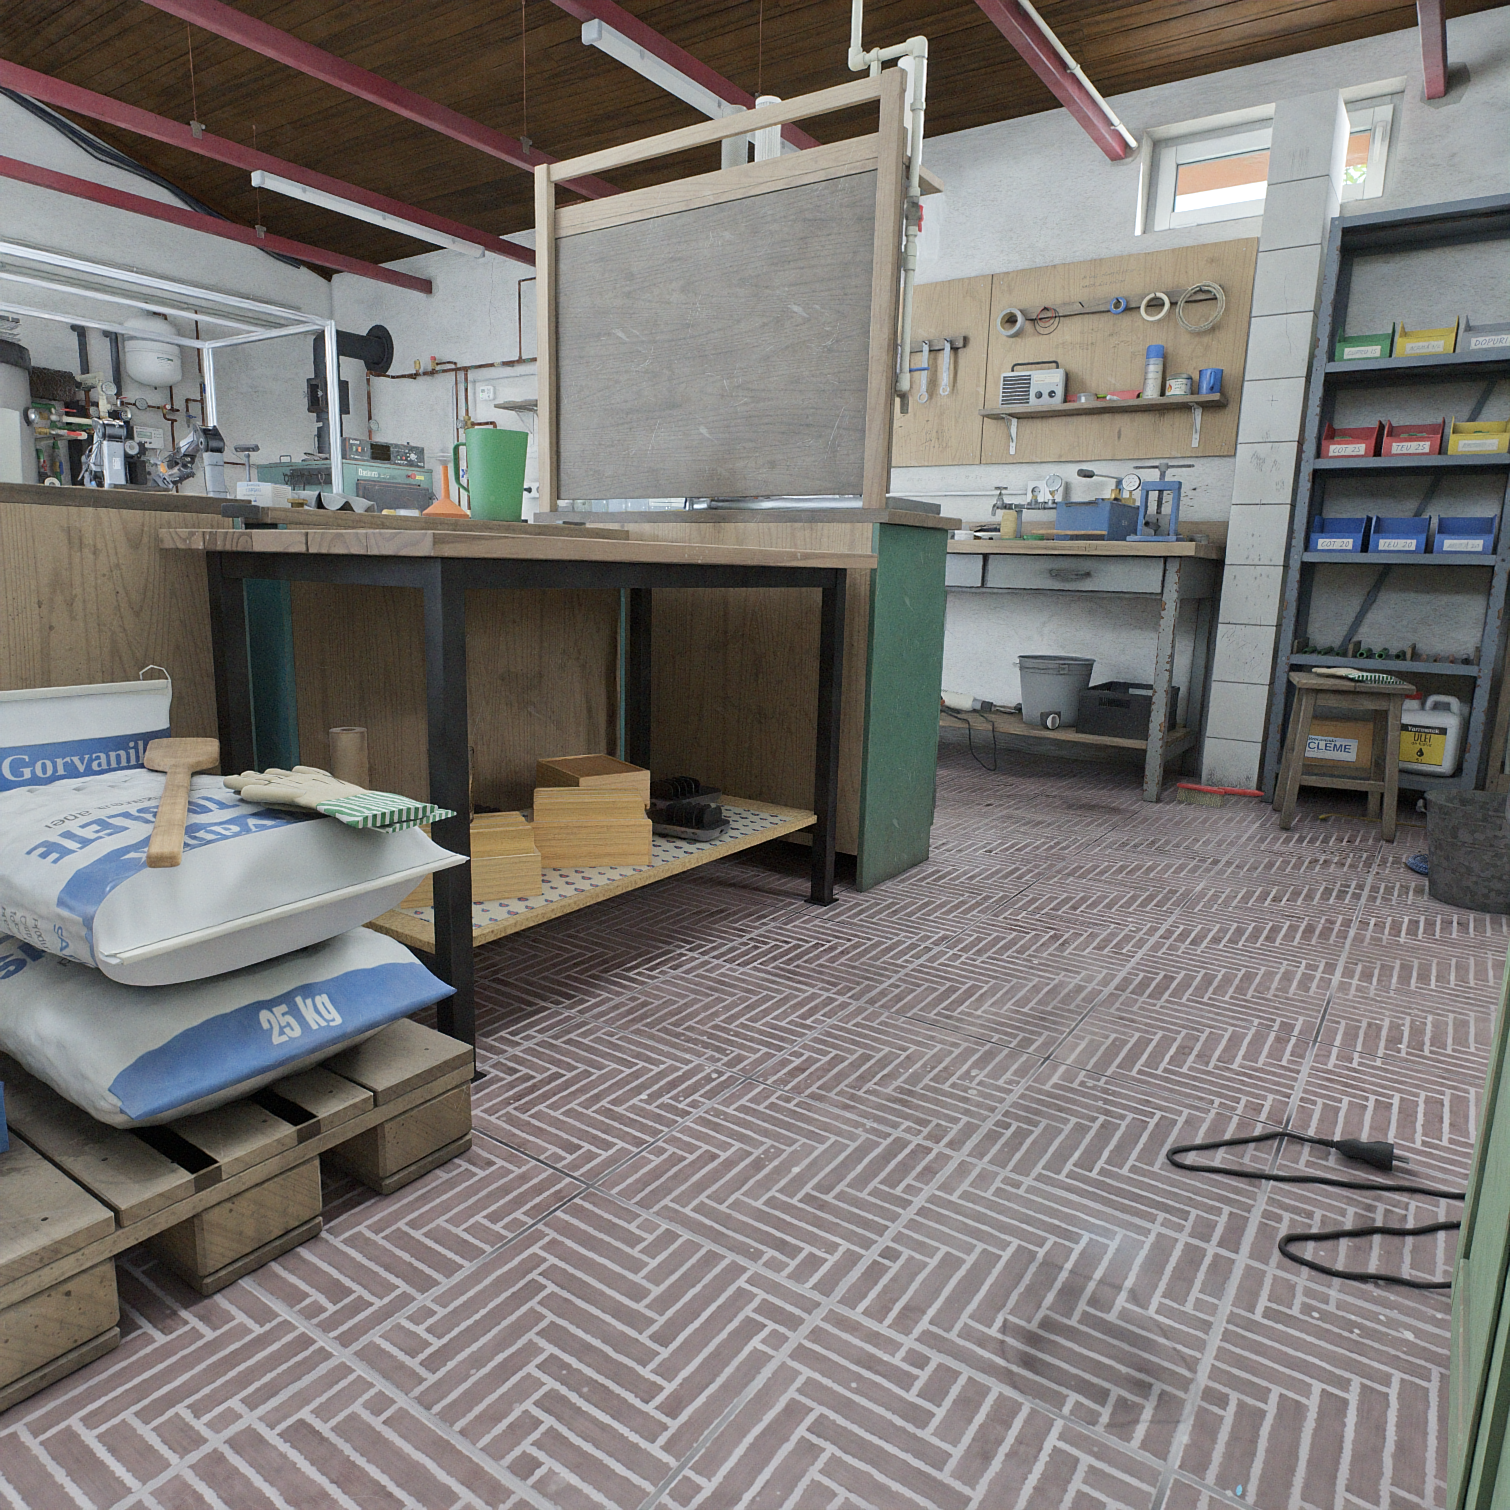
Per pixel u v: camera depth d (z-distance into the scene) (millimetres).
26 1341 927
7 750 1398
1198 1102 1521
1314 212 3309
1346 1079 1604
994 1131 1428
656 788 2342
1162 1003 1871
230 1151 1081
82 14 4601
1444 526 3389
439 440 6315
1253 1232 1222
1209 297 3757
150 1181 1026
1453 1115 1504
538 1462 885
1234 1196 1292
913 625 2508
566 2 2914
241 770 1757
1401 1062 1666
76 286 5522
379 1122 1221
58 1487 849
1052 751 4380
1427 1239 1218
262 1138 1107
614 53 3095
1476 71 3285
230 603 1705
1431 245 3404
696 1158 1343
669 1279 1115
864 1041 1689
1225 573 3602
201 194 5962
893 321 2244
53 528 1580
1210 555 3513
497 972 1930
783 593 2472
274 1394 949
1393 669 3311
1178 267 3833
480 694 2312
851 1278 1124
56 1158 1061
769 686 2531
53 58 4967
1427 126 3375
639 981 1906
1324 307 3282
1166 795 3652
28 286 5343
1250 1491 875
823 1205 1252
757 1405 951
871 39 3856
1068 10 3556
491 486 2323
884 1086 1544
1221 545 3876
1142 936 2216
